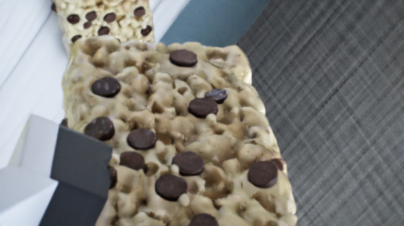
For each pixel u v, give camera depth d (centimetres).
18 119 44.0
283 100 56.0
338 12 53.8
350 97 52.8
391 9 51.3
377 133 51.4
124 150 16.7
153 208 15.8
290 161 55.3
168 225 15.6
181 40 46.5
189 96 18.4
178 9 43.9
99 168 14.0
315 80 54.5
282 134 55.9
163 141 17.6
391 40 51.2
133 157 16.4
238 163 17.1
